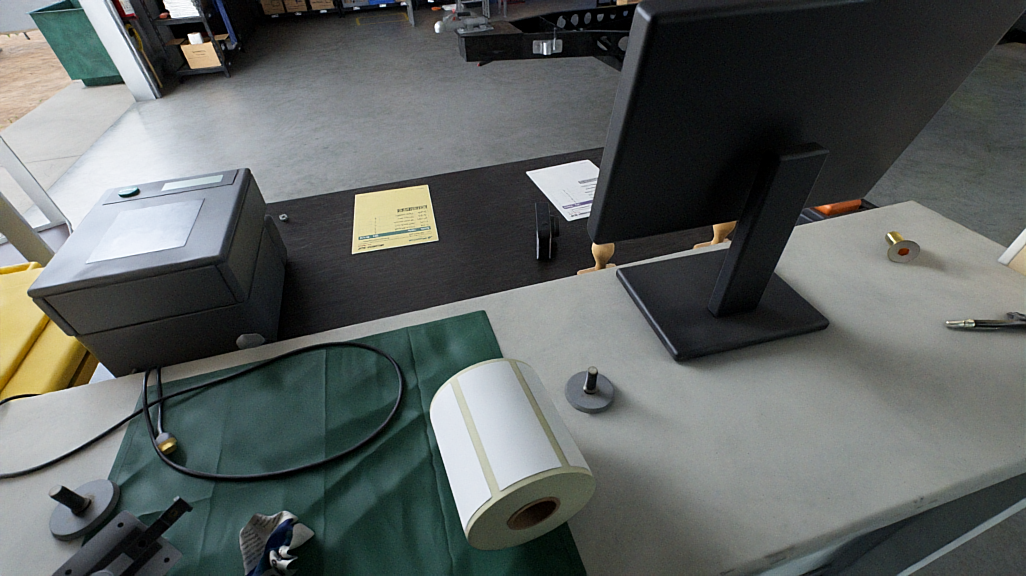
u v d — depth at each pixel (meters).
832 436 0.392
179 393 0.449
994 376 0.431
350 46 5.798
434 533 0.344
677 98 0.323
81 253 0.505
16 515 0.370
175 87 4.743
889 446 0.383
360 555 0.335
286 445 0.407
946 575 1.157
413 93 4.262
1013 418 0.397
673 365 0.457
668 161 0.370
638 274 0.546
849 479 0.363
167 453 0.399
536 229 0.724
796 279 0.548
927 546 0.867
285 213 0.876
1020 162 2.767
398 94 4.259
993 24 0.337
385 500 0.365
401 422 0.420
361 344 0.491
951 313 0.495
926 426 0.395
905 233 0.609
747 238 0.415
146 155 3.419
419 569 0.327
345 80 4.674
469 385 0.333
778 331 0.468
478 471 0.291
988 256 0.566
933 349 0.459
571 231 0.788
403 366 0.470
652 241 0.755
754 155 0.388
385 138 3.472
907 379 0.433
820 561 1.062
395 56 5.322
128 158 3.391
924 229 0.614
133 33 4.407
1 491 0.386
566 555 0.329
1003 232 2.241
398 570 0.327
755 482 0.364
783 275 0.555
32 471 0.397
